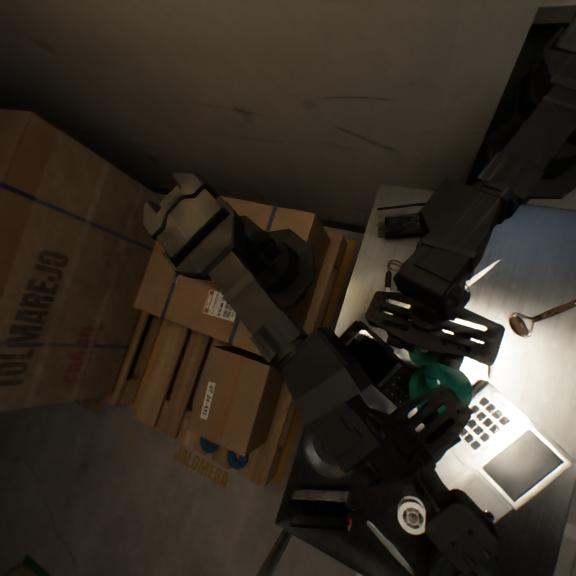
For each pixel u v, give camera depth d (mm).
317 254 1351
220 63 744
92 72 947
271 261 731
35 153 1114
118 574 1676
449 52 546
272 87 767
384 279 727
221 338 1233
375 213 761
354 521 659
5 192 1066
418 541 618
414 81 625
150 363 1847
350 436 268
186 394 1576
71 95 1130
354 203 1267
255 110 877
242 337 1206
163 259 1391
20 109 1409
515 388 612
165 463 1704
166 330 1681
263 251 678
